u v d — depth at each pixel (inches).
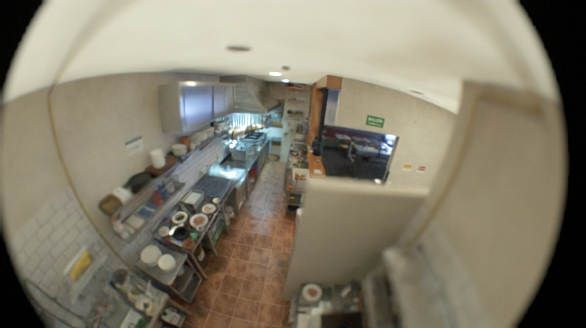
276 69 78.38
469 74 12.91
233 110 122.92
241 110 126.40
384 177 101.12
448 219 21.16
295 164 146.79
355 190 32.34
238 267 86.76
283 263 92.82
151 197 62.40
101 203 32.96
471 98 15.51
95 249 26.84
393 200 32.27
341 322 33.25
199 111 77.49
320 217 36.73
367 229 37.13
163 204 60.28
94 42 8.76
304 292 49.91
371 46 23.15
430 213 27.44
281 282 79.93
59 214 14.62
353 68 48.53
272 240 110.27
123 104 40.97
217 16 16.19
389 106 78.65
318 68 62.27
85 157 27.14
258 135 209.86
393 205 32.89
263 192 164.59
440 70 19.51
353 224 36.73
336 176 205.65
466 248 13.82
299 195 139.15
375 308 26.54
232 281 77.01
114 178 41.09
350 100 81.52
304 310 43.07
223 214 100.91
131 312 28.53
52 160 13.52
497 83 7.73
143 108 52.37
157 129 64.09
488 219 10.62
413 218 33.60
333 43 26.98
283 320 57.67
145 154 58.23
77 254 17.32
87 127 26.60
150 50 24.14
